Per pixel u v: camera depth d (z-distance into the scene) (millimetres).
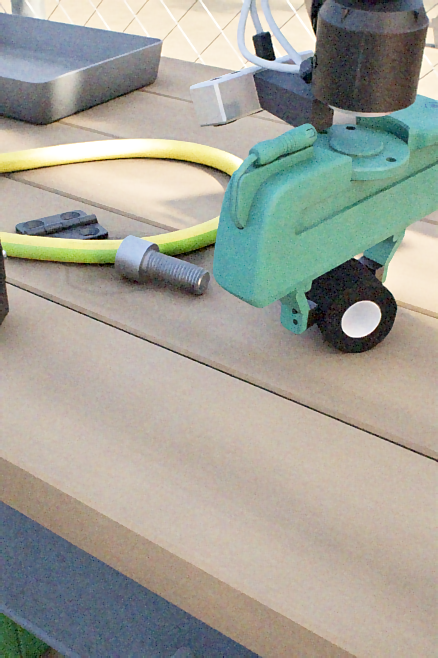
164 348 589
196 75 1122
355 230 535
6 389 543
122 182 823
